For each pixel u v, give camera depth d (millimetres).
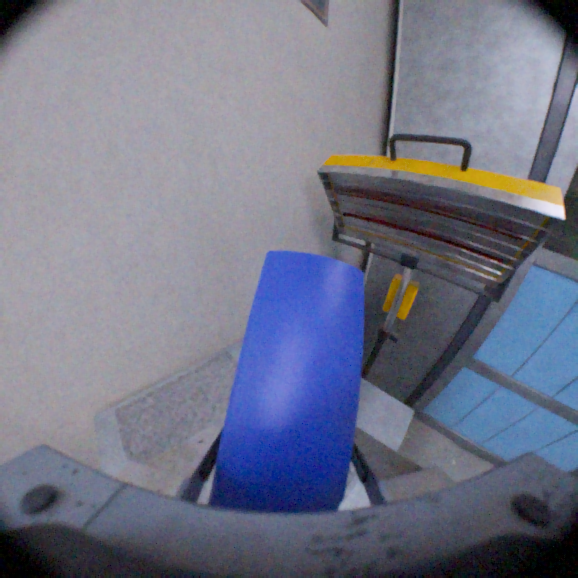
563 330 334
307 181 467
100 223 201
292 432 57
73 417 228
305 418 60
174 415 277
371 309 944
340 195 405
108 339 259
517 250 200
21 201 118
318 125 407
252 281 471
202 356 440
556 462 338
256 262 456
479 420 611
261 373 68
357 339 79
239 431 58
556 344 354
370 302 936
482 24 218
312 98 355
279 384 65
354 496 184
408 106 490
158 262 290
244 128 292
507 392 505
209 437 67
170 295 328
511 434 494
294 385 65
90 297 220
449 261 336
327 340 75
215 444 64
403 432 263
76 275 196
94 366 248
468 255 289
